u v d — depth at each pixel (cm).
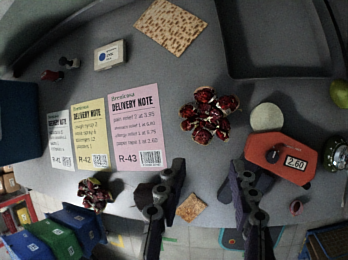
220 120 32.3
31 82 52.7
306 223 104.4
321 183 28.9
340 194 26.9
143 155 42.2
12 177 201.4
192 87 36.6
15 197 186.5
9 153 42.6
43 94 54.1
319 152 28.8
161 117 39.7
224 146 35.9
